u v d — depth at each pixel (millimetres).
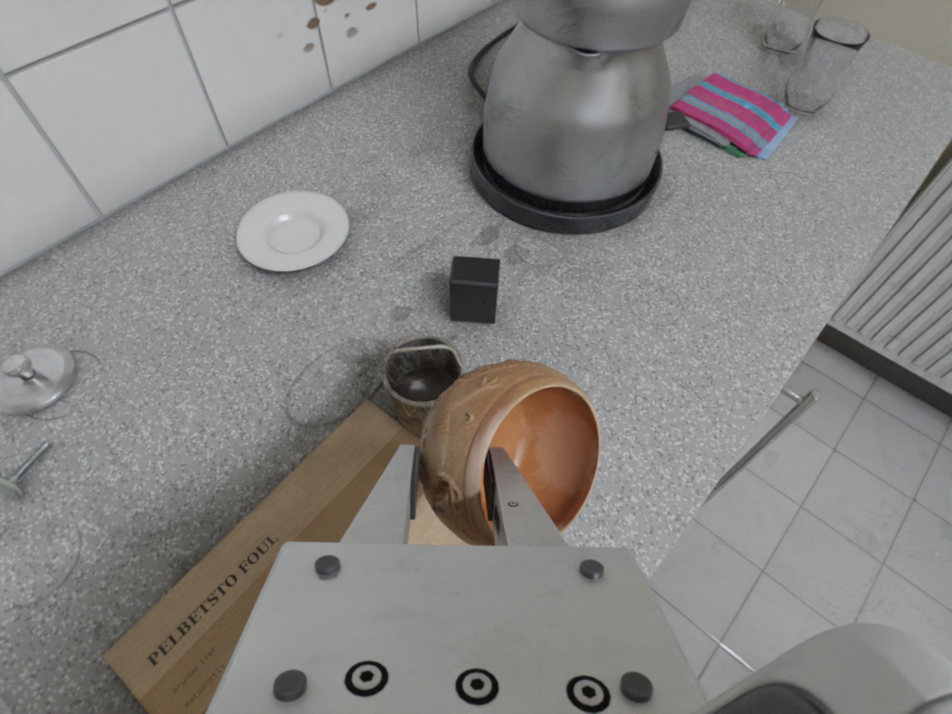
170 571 382
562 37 431
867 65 738
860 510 1335
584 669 111
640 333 495
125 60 497
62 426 441
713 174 613
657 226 568
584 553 148
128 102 519
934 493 1359
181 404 453
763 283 528
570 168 506
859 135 655
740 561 1270
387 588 131
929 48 1036
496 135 530
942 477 1382
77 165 518
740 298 517
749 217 576
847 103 690
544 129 487
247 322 498
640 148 507
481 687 105
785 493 1358
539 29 438
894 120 672
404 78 709
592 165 503
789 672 57
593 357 481
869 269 1275
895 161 629
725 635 1186
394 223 567
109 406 451
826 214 580
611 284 525
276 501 405
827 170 619
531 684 107
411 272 531
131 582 378
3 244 509
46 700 340
